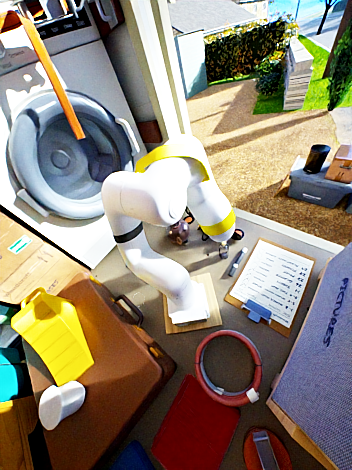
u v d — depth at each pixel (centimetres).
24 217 47.3
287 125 279.8
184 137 22.0
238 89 546.9
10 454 32.1
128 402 31.7
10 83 32.4
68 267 66.8
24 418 40.2
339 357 20.8
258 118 332.4
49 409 28.4
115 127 52.6
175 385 43.3
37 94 37.1
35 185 42.9
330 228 140.5
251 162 237.3
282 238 60.4
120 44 42.8
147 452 35.7
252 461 28.9
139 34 35.8
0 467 27.8
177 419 37.6
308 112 291.1
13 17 25.6
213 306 53.1
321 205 156.4
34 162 41.1
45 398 29.6
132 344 39.2
